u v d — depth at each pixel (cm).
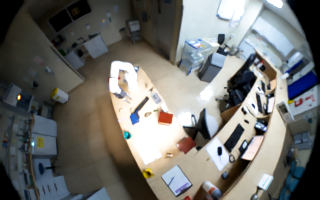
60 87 184.1
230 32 213.9
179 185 62.7
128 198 104.1
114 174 126.6
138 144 84.6
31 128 80.2
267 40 126.0
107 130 167.3
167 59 256.7
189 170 69.3
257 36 167.2
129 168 132.8
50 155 109.9
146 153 80.1
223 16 136.4
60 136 158.4
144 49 292.2
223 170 63.2
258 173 27.6
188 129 160.5
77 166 127.4
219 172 63.1
